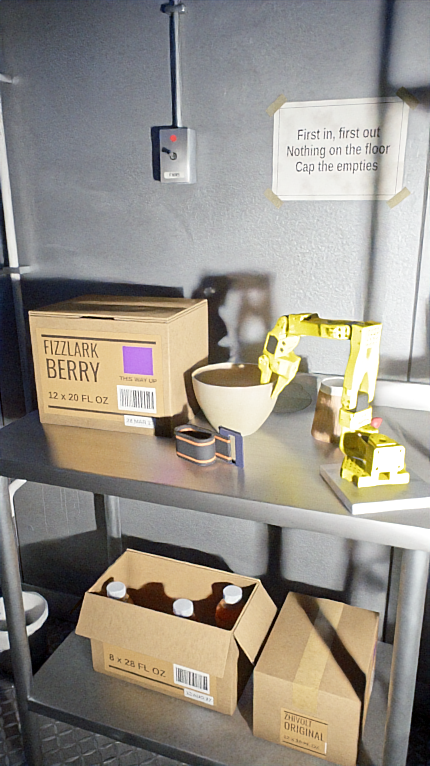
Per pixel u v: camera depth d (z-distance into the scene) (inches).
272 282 55.24
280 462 42.55
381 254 51.14
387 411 52.44
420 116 47.13
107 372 47.33
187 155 52.71
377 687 54.12
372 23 46.47
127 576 60.79
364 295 52.63
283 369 43.18
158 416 46.99
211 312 58.27
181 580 58.44
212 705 51.81
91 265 61.50
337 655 48.87
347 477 38.11
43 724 62.04
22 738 55.17
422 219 49.22
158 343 45.12
